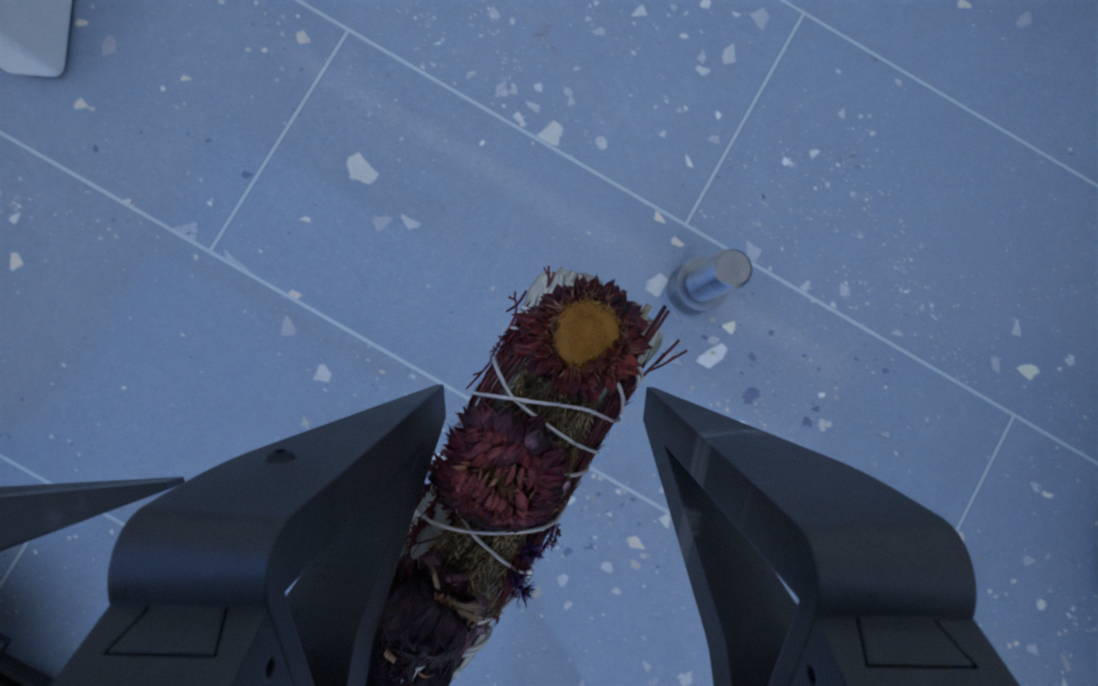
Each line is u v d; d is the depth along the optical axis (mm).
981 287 349
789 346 341
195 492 78
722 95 347
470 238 335
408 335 330
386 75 337
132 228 325
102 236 324
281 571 72
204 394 322
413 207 334
